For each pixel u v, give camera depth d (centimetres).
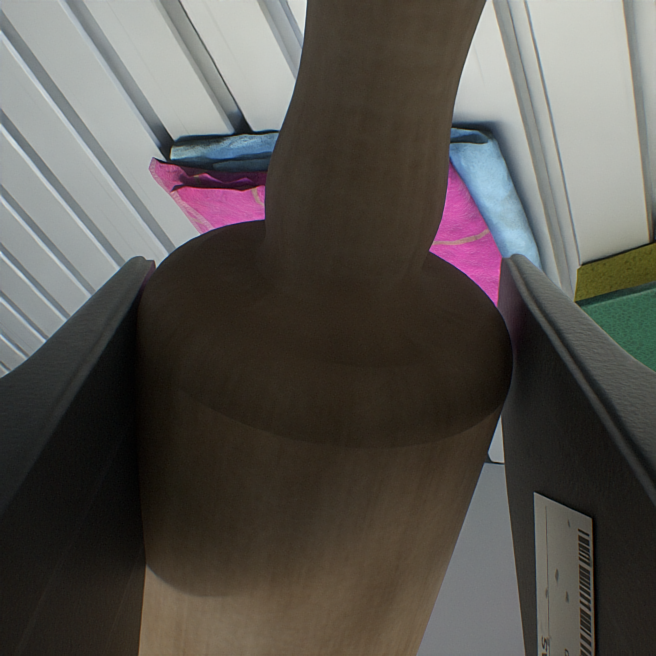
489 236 33.9
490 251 34.4
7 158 41.3
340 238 8.3
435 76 7.8
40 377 7.7
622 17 25.9
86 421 7.9
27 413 7.1
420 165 8.2
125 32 32.1
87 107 36.5
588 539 7.5
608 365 8.0
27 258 49.6
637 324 35.3
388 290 8.8
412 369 8.4
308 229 8.4
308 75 8.0
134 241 44.9
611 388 7.6
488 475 56.0
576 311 9.0
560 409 8.3
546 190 34.2
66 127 38.0
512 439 10.1
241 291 8.9
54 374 7.8
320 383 8.1
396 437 8.2
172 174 36.5
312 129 8.1
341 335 8.6
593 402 7.5
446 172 8.6
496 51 28.4
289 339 8.4
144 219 43.3
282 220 8.5
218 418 8.2
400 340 8.7
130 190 42.2
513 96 29.9
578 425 7.8
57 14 32.1
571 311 9.0
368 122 7.8
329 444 8.1
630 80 27.9
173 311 8.7
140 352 9.1
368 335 8.6
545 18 26.7
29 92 36.6
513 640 49.6
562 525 8.2
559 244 37.1
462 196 31.7
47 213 44.7
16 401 7.3
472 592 52.0
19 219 46.1
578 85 28.7
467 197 31.9
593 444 7.4
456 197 31.5
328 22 7.6
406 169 8.1
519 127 31.1
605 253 35.7
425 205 8.4
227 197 34.7
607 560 7.1
